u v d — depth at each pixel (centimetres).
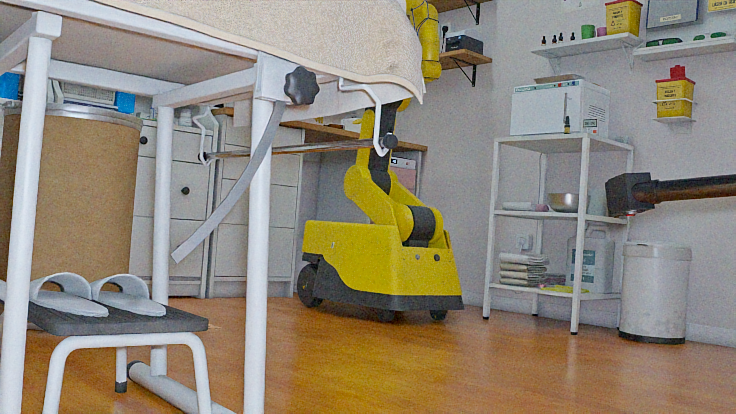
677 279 259.8
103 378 144.3
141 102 324.7
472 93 369.3
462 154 371.2
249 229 105.0
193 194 296.8
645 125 295.6
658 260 260.1
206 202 301.1
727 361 225.5
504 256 297.8
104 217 203.4
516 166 344.5
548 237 327.5
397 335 236.6
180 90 126.5
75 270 197.5
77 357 162.4
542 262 301.8
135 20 86.6
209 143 301.5
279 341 207.4
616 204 94.0
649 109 294.8
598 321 304.0
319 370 170.1
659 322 258.8
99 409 121.5
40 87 84.7
